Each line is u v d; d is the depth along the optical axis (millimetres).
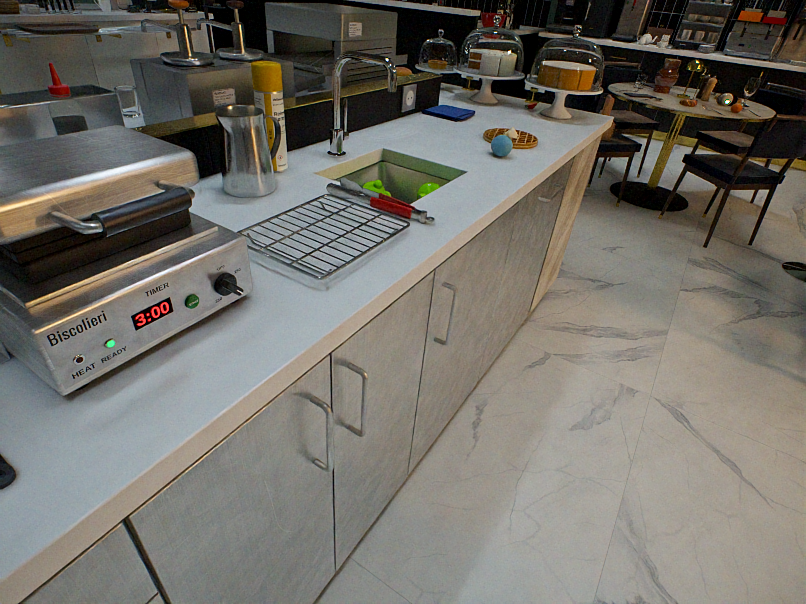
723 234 3252
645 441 1680
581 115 1904
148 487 463
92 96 1192
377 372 896
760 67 4501
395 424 1100
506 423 1699
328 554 1043
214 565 661
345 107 1220
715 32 4967
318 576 1041
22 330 459
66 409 504
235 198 984
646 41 4975
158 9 4000
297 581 947
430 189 1244
